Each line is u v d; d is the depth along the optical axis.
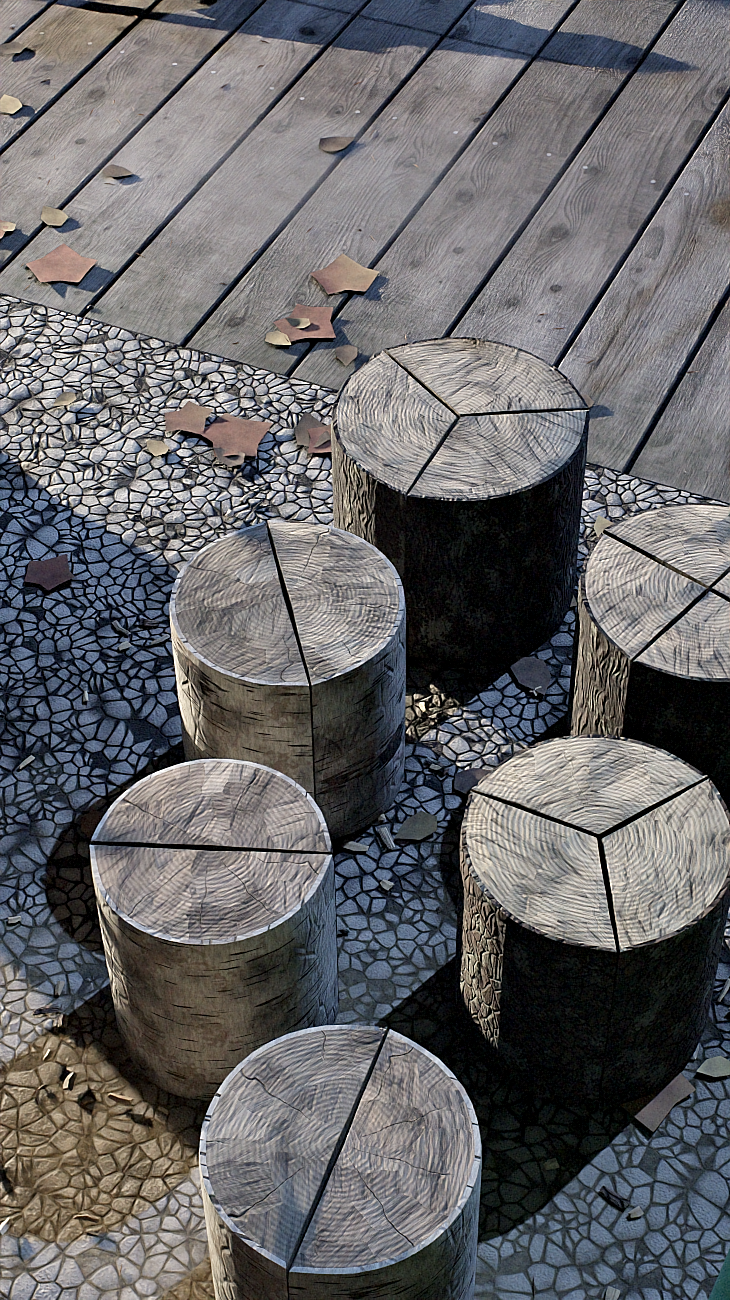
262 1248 1.440
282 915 1.636
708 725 1.845
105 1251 1.690
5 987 1.869
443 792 2.022
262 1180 1.477
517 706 2.099
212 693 1.845
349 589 1.888
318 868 1.668
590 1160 1.744
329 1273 1.429
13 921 1.915
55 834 1.990
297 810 1.710
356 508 2.044
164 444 2.378
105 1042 1.828
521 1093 1.789
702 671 1.814
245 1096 1.524
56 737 2.075
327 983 1.765
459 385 2.088
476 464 2.005
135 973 1.680
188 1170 1.741
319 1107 1.517
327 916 1.706
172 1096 1.790
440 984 1.868
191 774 1.738
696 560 1.911
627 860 1.672
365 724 1.881
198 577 1.900
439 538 2.005
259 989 1.673
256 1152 1.492
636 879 1.658
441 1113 1.513
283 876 1.663
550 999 1.673
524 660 2.140
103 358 2.493
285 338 2.510
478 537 2.003
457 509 1.976
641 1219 1.706
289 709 1.827
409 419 2.053
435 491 1.979
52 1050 1.823
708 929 1.654
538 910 1.638
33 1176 1.738
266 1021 1.709
